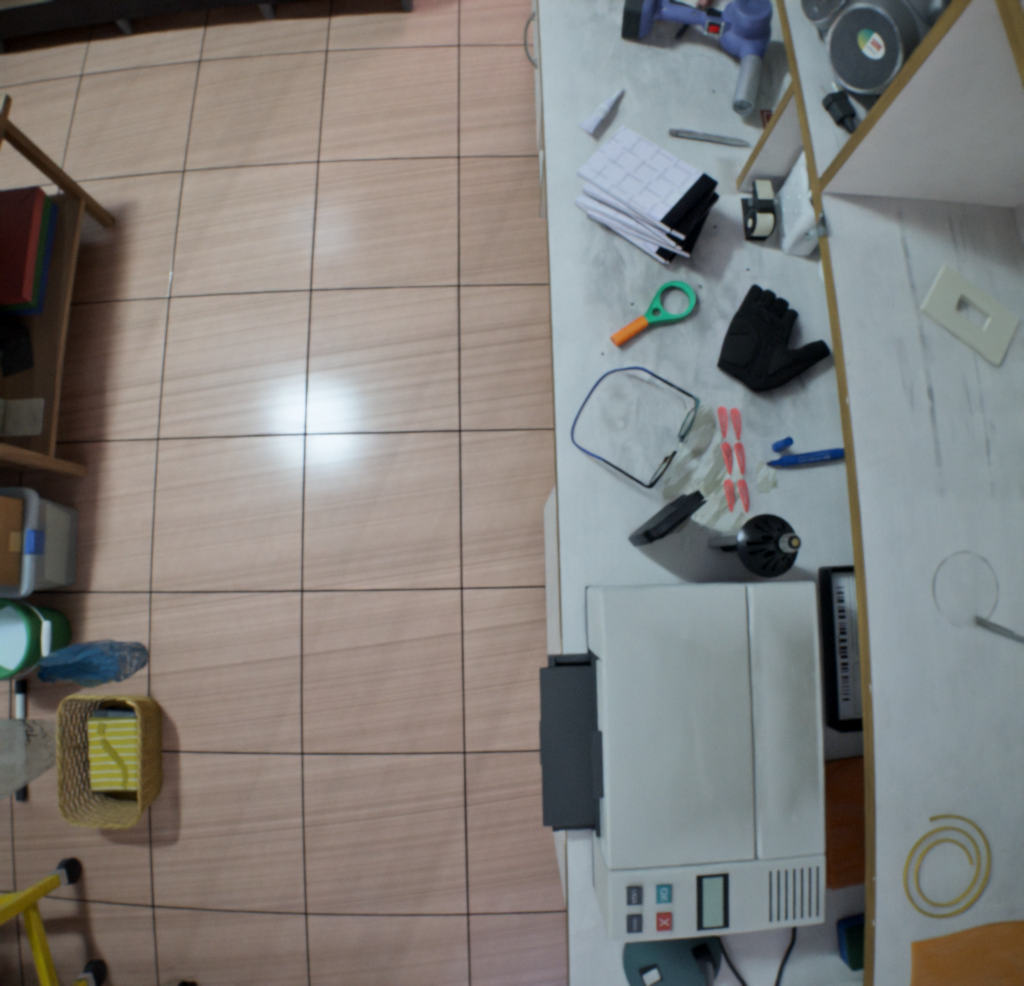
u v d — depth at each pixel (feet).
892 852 1.826
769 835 2.107
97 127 5.552
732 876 2.086
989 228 2.121
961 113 1.665
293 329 5.296
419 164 5.528
